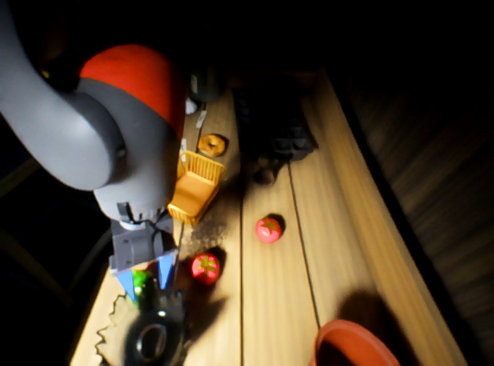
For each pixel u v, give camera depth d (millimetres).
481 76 543
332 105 872
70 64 364
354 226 686
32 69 242
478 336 532
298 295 579
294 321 549
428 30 682
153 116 272
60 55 358
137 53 290
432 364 464
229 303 562
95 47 1966
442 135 614
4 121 804
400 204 710
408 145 695
